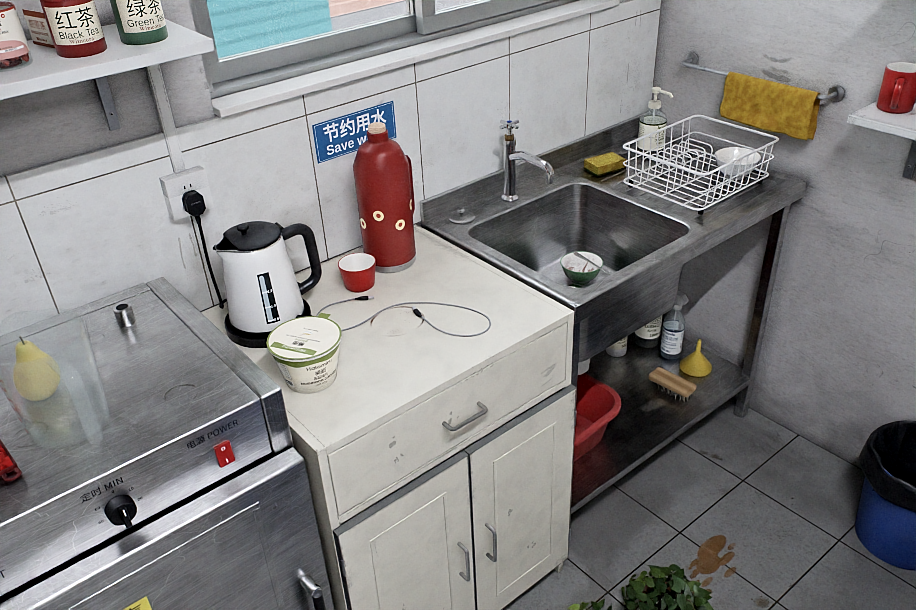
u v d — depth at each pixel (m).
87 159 1.502
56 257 1.539
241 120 1.665
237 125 1.664
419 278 1.861
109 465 1.189
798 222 2.284
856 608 2.049
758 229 2.396
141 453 1.208
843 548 2.204
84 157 1.497
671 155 2.231
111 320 1.515
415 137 1.976
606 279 1.821
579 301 1.748
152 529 1.245
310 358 1.458
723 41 2.249
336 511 1.490
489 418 1.681
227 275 1.609
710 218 2.053
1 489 1.159
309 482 1.496
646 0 2.313
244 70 1.732
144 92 1.526
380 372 1.573
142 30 1.294
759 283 2.387
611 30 2.270
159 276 1.691
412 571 1.697
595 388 2.375
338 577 1.588
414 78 1.902
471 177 2.154
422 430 1.555
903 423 2.168
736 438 2.575
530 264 2.267
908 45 1.887
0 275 1.488
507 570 1.955
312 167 1.822
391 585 1.668
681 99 2.431
